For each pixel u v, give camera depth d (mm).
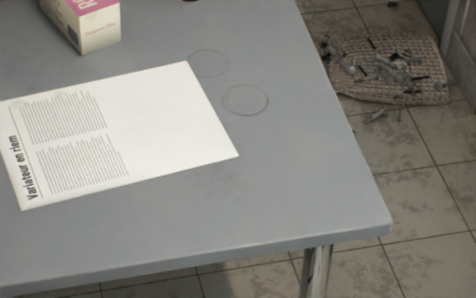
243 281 2307
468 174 2555
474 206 2485
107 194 1459
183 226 1425
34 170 1483
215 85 1620
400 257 2371
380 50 2836
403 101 2708
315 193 1475
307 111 1589
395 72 2784
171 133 1544
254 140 1542
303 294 1611
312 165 1512
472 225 2444
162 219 1432
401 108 2705
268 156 1521
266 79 1634
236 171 1498
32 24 1701
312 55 1677
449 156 2594
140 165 1497
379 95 2717
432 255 2379
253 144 1536
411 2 3006
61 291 2270
